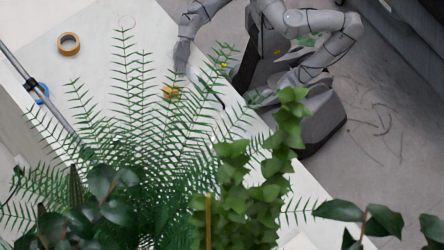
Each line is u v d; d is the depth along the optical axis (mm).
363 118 7028
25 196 5812
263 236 3345
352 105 7064
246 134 5957
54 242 3230
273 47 6095
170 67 6121
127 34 6201
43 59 6134
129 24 6227
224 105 5991
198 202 3338
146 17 6245
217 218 3407
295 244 5703
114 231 4268
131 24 6227
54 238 3238
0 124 5718
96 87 6068
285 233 5743
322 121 6730
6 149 5917
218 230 3443
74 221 3203
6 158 5896
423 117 7034
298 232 5746
